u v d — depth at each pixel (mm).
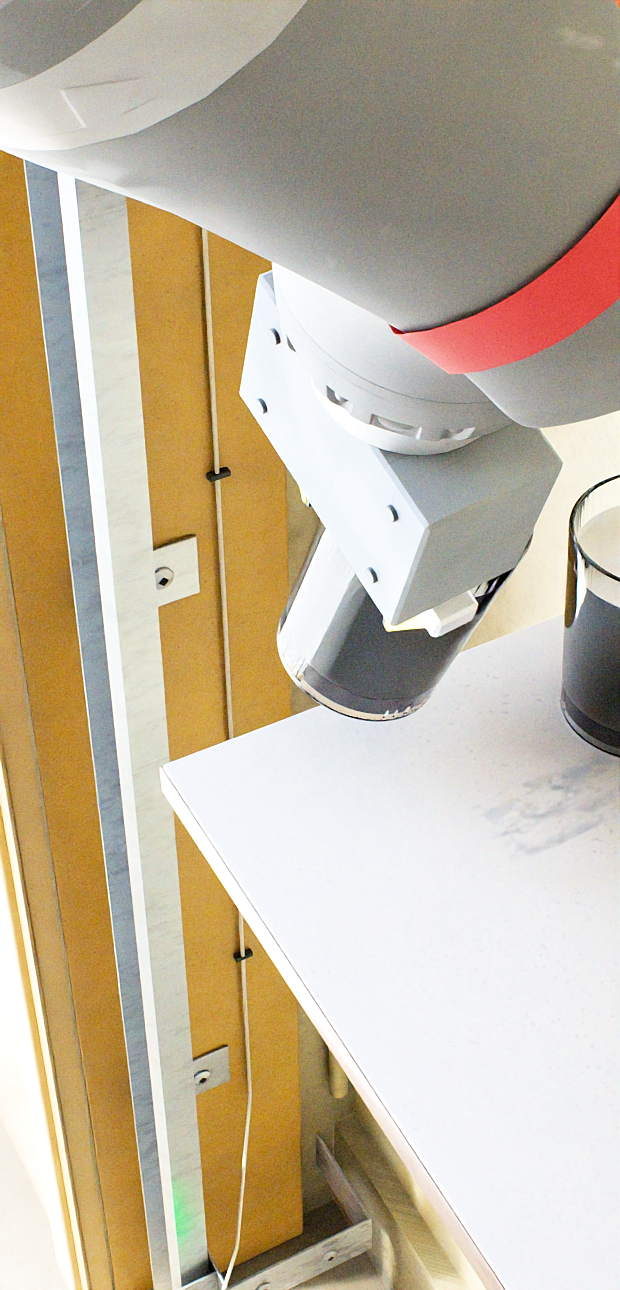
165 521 1134
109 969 1384
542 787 820
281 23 329
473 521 629
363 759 833
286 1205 1674
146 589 1043
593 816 808
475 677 871
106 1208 1567
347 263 400
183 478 1121
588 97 385
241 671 1243
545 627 895
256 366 684
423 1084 709
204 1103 1518
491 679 870
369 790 819
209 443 1115
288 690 1276
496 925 764
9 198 974
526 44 368
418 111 365
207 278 1039
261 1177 1626
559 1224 666
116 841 1241
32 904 1309
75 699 1207
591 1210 670
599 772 826
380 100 359
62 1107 1464
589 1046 721
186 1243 1479
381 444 621
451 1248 1556
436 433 584
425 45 354
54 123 337
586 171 395
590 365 453
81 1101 1471
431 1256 1571
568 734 843
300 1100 1620
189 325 1058
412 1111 701
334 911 770
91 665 1135
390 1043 723
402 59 354
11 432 1061
